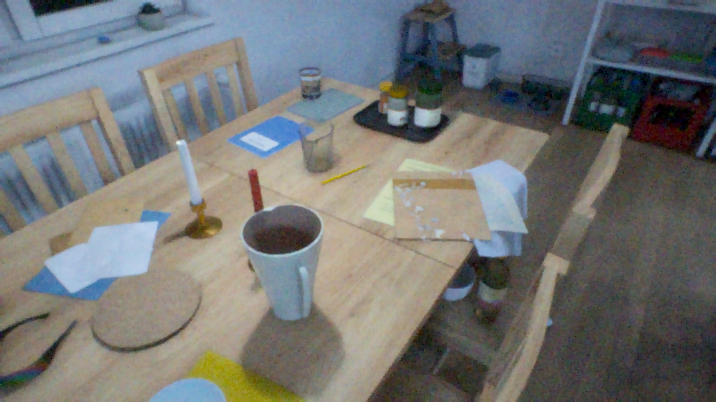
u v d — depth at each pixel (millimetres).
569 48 3302
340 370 772
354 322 852
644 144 2844
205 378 760
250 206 1140
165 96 1488
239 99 1734
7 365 789
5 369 783
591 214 822
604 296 1868
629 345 1682
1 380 743
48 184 1589
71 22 1695
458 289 1197
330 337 825
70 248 1016
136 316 855
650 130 2818
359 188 1200
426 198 1153
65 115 1248
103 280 941
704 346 1680
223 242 1033
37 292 919
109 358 796
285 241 856
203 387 676
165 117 1478
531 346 600
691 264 2012
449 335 1188
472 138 1410
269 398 731
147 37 1819
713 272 1974
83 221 1093
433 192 1172
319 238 750
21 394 746
